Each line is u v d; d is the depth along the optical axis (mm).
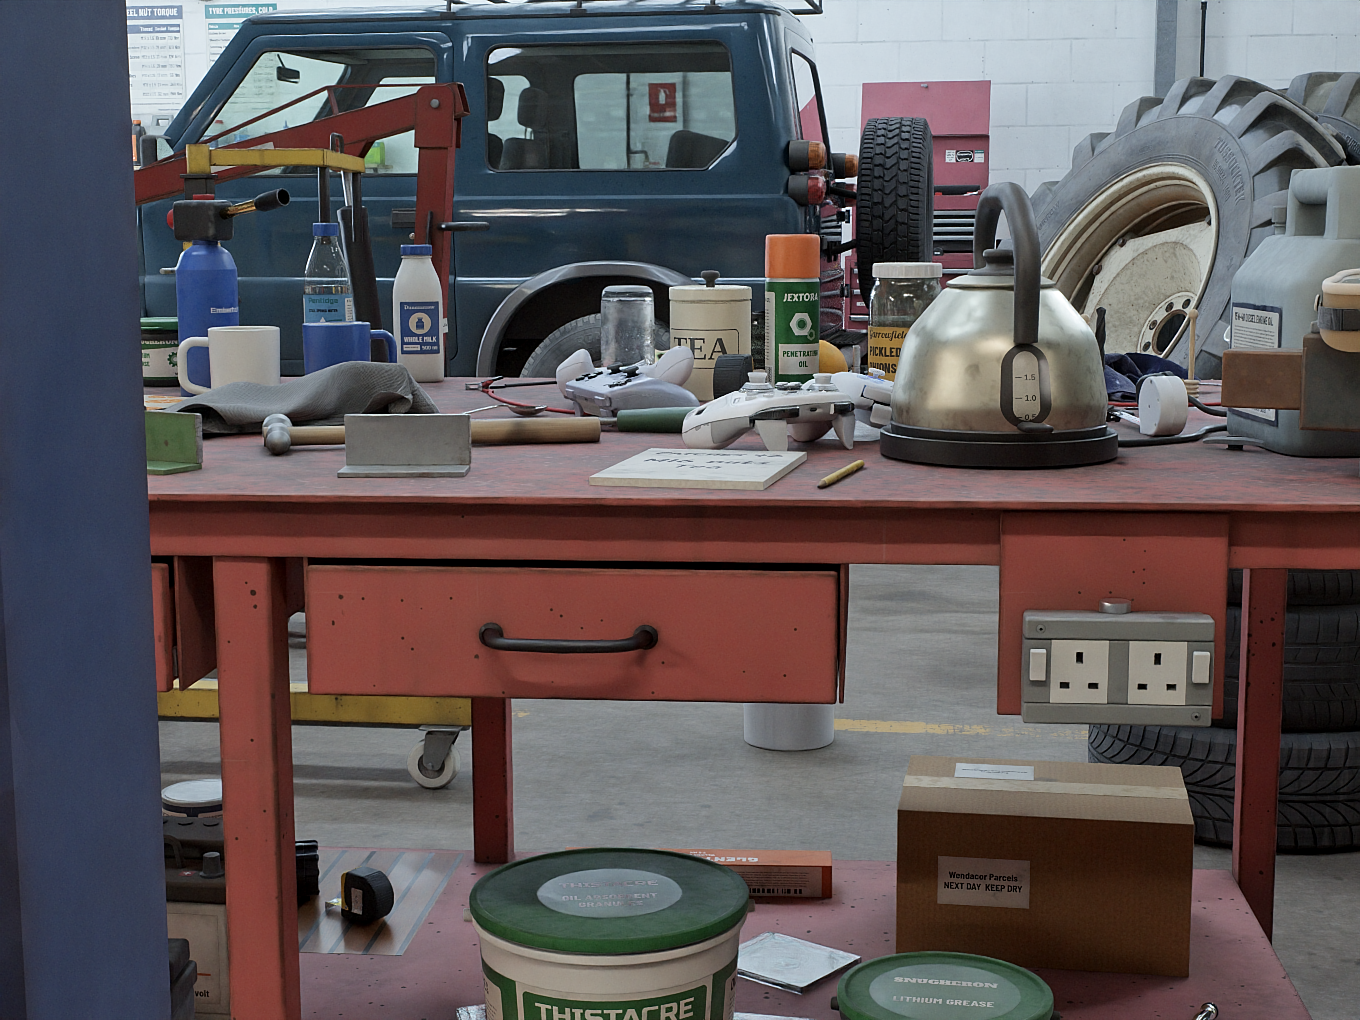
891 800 3752
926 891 2393
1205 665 1522
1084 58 10361
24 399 176
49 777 182
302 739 4210
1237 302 1941
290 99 10987
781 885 2632
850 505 1560
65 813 186
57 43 182
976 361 1737
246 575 1652
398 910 2589
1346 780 3390
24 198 176
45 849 182
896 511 1587
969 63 10446
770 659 1602
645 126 10733
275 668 1669
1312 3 10163
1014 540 1574
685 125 10687
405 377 2144
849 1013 1792
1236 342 1945
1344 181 1782
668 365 2322
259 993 1706
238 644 1661
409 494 1594
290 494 1602
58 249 182
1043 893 2368
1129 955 2360
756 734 4126
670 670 1612
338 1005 2278
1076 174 6547
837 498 1561
